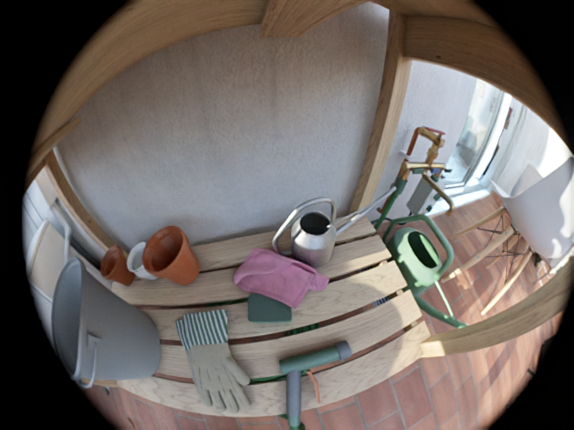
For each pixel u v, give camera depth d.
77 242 0.262
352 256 0.446
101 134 0.150
